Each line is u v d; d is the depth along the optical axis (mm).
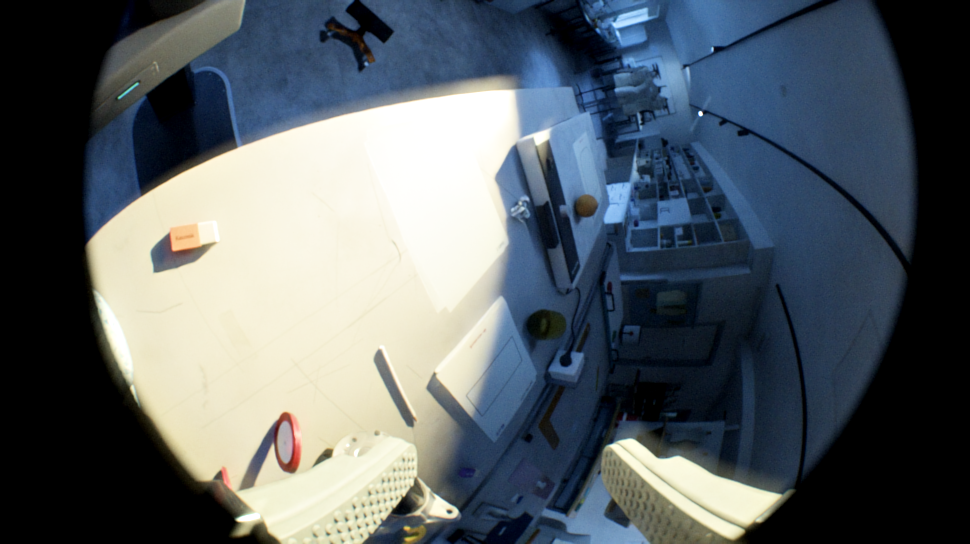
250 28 648
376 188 326
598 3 3181
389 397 272
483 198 506
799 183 1077
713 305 2161
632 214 3205
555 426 655
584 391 896
